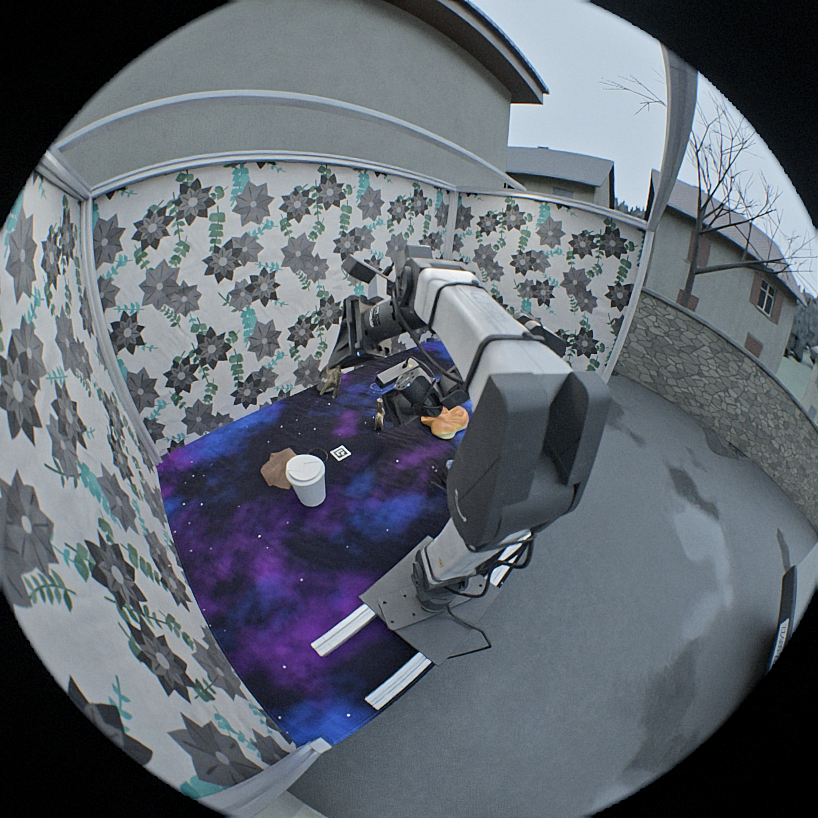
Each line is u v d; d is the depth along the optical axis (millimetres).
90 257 242
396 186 826
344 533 566
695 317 2464
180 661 159
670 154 123
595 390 145
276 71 302
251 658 302
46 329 119
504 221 962
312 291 837
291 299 794
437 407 622
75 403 207
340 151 694
